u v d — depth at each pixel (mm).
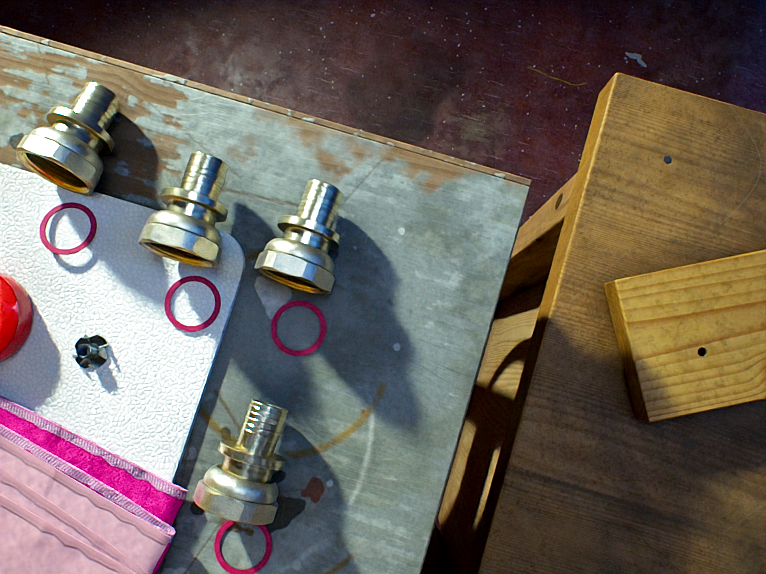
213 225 291
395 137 1323
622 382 390
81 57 324
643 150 408
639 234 401
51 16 1364
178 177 316
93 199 310
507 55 1342
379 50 1347
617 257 399
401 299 307
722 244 400
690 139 408
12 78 323
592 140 422
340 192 294
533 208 1301
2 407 294
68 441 292
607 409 388
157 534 279
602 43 1343
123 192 315
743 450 384
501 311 1205
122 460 290
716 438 385
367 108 1331
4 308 289
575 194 424
